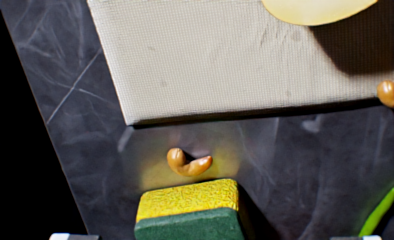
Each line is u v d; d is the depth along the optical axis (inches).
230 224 13.55
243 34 11.83
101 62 12.71
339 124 13.13
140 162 14.36
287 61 12.10
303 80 12.33
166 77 12.62
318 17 9.89
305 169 14.02
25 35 12.47
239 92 12.68
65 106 13.53
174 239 14.04
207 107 13.01
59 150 14.37
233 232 13.71
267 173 14.20
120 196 15.14
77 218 29.28
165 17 11.75
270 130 13.41
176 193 14.44
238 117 13.27
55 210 28.91
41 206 49.62
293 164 13.96
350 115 12.95
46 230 27.90
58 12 12.06
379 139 13.28
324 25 11.54
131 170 14.55
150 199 14.56
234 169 14.22
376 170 13.84
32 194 48.84
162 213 14.07
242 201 14.37
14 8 12.09
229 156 13.99
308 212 14.88
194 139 13.77
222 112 13.05
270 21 11.60
